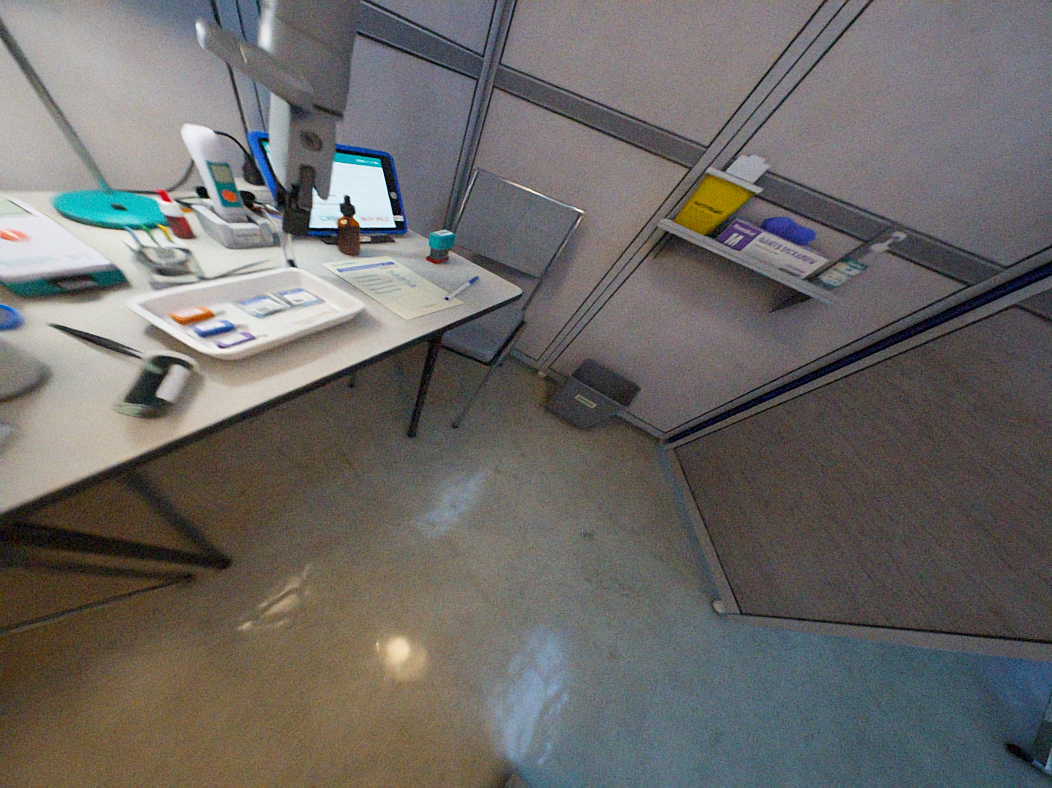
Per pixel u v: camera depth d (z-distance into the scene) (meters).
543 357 1.518
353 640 0.724
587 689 0.785
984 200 0.643
